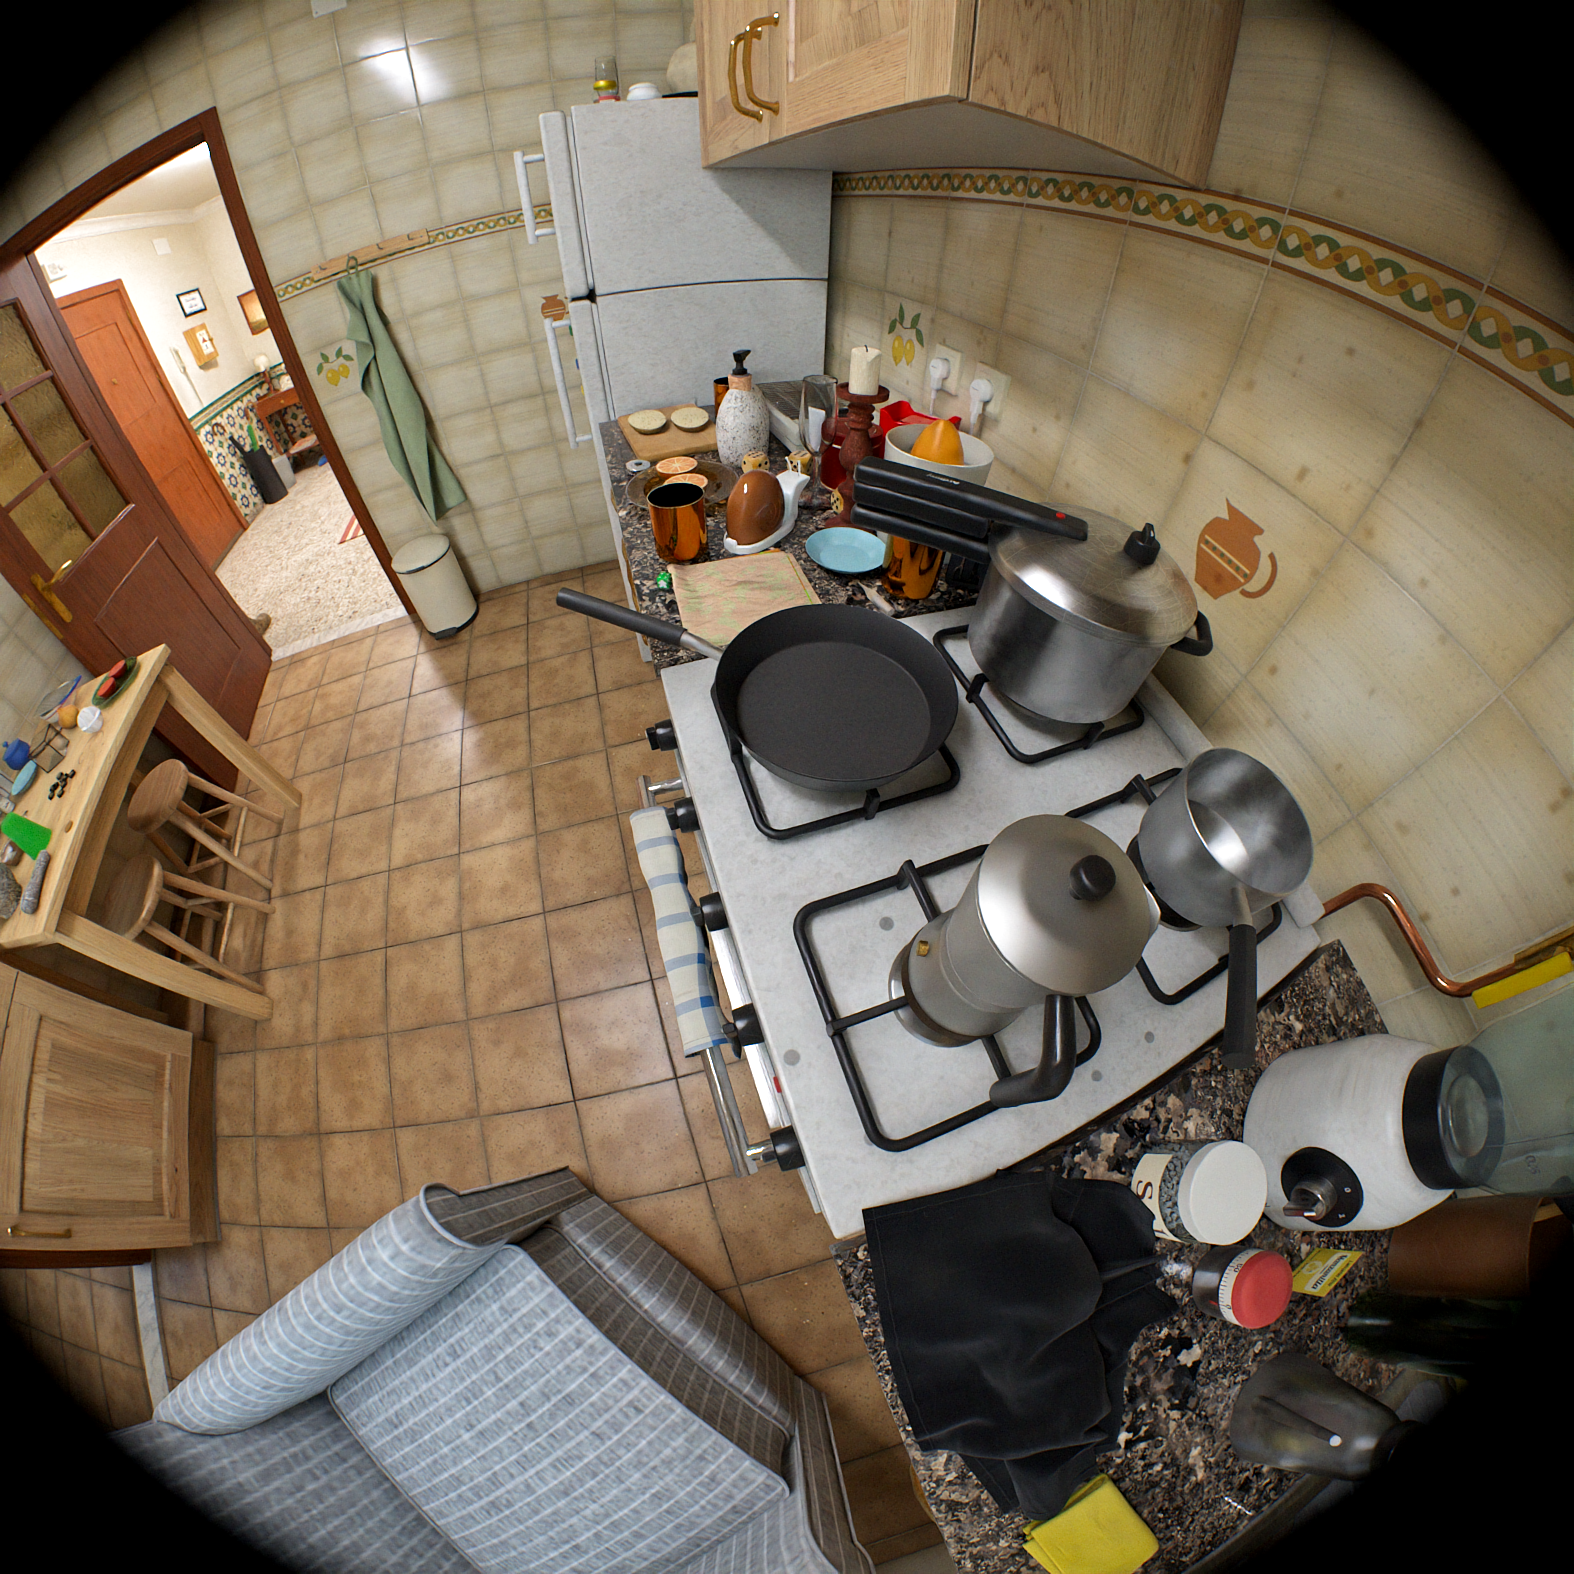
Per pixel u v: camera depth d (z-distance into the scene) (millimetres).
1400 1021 310
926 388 894
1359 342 233
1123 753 553
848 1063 366
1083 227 437
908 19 204
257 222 791
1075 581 419
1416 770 298
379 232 1000
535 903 1367
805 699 540
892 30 224
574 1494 313
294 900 1331
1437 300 151
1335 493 317
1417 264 150
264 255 880
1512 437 145
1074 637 439
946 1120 339
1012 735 569
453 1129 1005
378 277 1109
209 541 2575
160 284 1648
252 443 2815
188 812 1233
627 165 703
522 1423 378
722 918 495
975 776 538
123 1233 448
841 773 487
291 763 1649
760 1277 843
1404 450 238
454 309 1292
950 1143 338
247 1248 716
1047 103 225
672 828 582
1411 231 138
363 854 1438
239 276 2267
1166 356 432
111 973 926
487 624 2065
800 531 801
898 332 903
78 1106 503
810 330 1103
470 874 1412
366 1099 1020
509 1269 538
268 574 2514
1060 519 453
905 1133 345
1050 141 290
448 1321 474
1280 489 372
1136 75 193
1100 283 462
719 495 877
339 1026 1123
